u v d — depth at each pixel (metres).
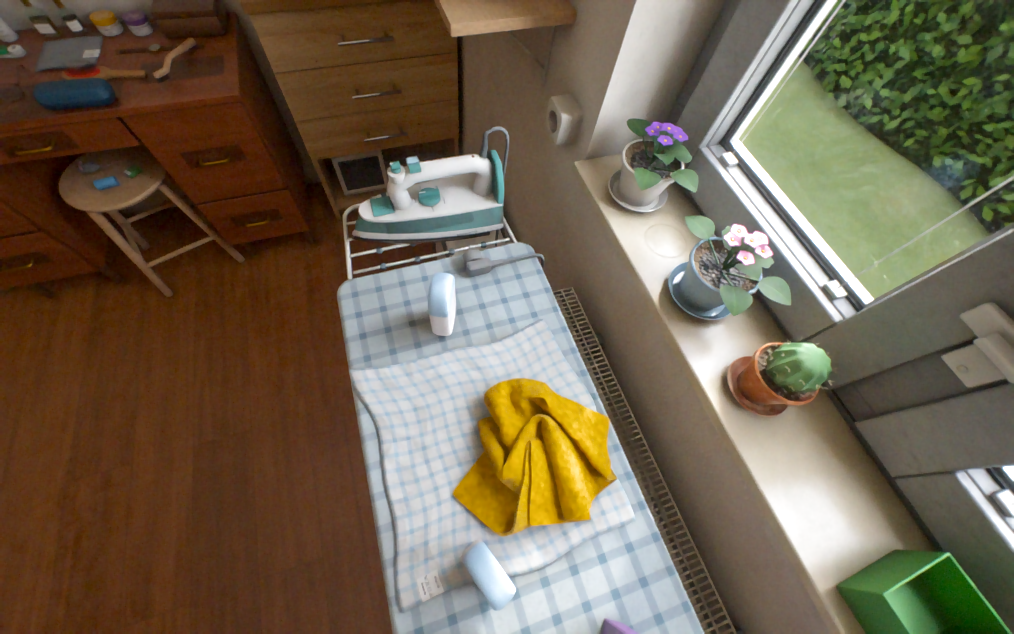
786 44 0.525
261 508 1.303
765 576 0.566
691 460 0.669
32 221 1.272
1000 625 0.399
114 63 1.140
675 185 0.741
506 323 0.689
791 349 0.473
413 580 0.508
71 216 1.425
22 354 1.485
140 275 1.669
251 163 1.312
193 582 1.201
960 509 0.434
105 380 1.460
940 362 0.434
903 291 0.435
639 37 0.577
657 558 0.539
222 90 1.116
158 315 1.591
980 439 0.403
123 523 1.259
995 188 0.369
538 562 0.526
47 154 1.104
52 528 1.241
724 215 0.641
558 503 0.545
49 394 1.425
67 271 1.452
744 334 0.602
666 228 0.690
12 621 1.133
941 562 0.433
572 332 0.838
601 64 0.637
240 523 1.279
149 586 1.189
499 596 0.400
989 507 0.418
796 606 0.523
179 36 1.206
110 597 1.172
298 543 1.264
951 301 0.398
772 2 0.491
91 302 1.599
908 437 0.466
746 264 0.505
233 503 1.304
